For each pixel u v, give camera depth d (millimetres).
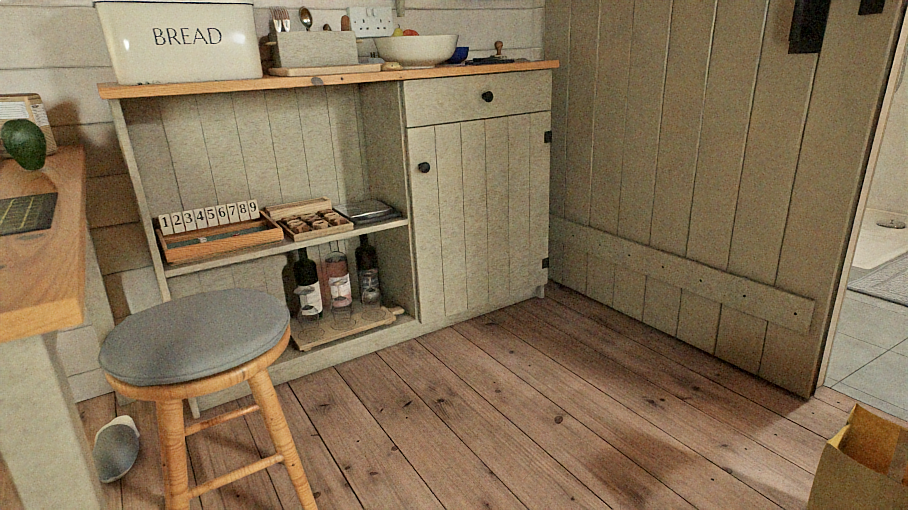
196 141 1609
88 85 1449
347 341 1738
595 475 1278
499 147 1820
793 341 1494
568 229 2130
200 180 1644
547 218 2033
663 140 1694
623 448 1358
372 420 1500
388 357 1803
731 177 1536
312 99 1754
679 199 1693
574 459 1329
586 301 2130
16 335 496
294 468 1098
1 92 1365
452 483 1272
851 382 1580
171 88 1256
